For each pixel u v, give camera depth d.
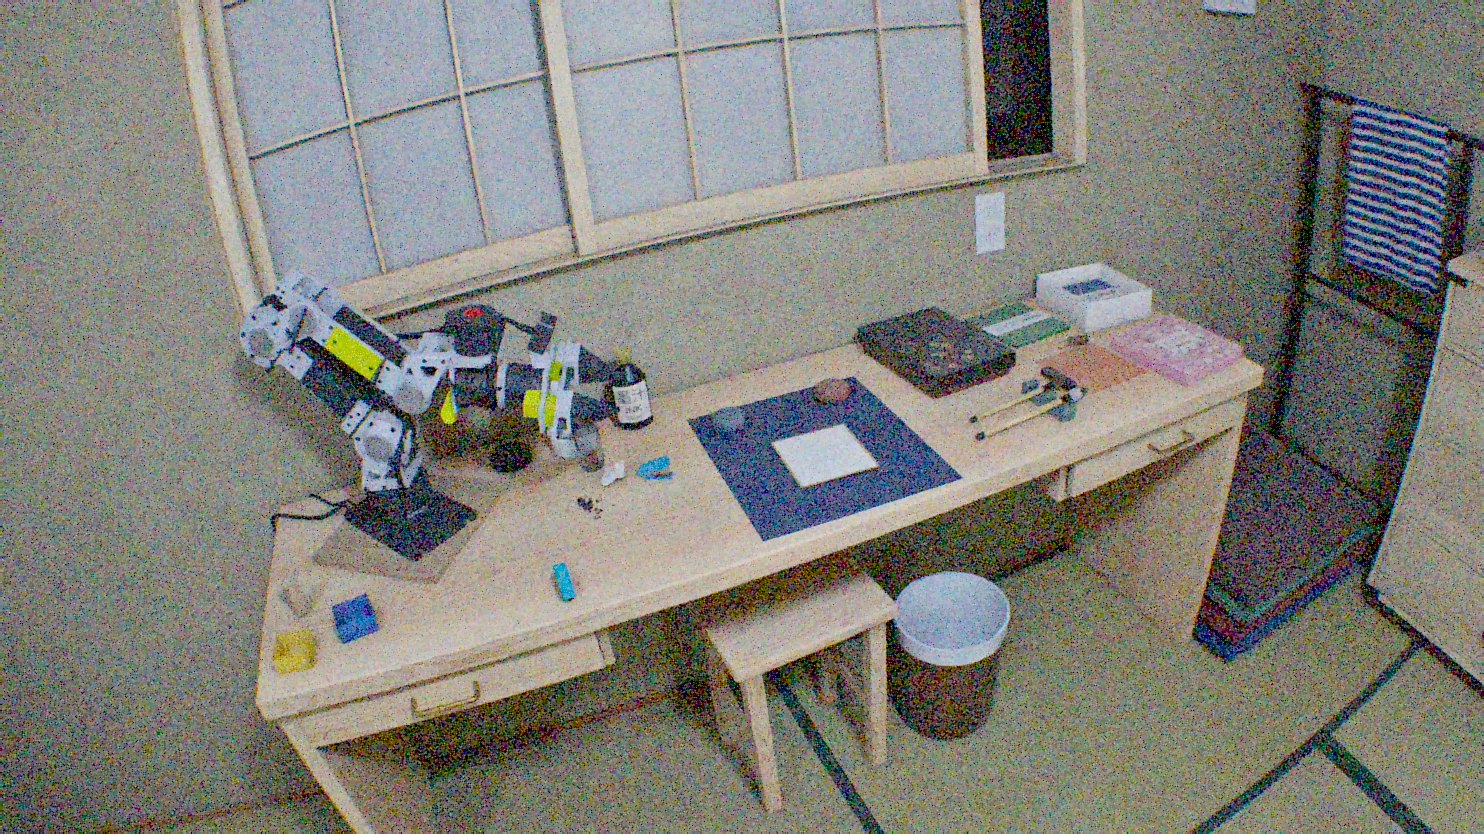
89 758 1.314
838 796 1.552
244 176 1.076
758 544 1.116
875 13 1.333
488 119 1.222
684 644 1.782
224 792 1.493
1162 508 1.724
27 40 0.787
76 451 1.098
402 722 1.023
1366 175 1.653
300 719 0.959
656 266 1.403
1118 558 1.919
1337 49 1.739
